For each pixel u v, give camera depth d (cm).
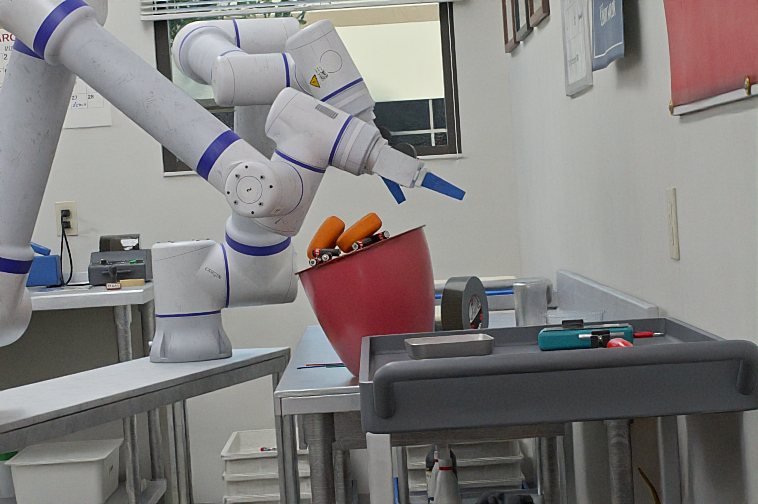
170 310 462.9
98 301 572.2
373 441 236.7
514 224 648.6
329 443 329.9
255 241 459.7
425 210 648.3
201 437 650.3
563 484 504.0
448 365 228.7
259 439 644.8
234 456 588.3
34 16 347.0
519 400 236.1
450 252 648.8
